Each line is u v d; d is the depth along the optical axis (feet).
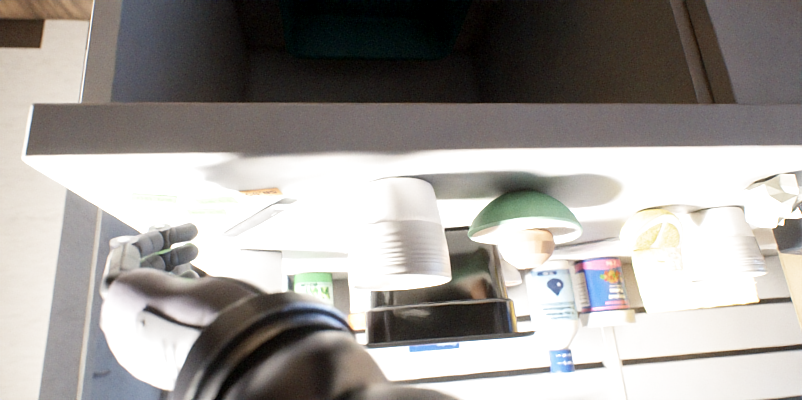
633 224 1.358
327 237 1.442
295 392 0.384
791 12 1.205
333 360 0.422
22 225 4.106
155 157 0.789
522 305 2.431
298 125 0.838
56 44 4.628
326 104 0.859
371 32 2.486
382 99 2.693
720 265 1.380
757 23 1.177
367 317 1.368
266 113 0.836
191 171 0.853
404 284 1.071
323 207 1.133
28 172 4.241
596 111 0.935
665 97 1.274
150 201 0.987
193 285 0.604
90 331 4.518
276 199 1.046
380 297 1.360
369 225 0.928
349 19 2.479
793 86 1.134
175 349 0.584
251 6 2.369
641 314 2.507
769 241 2.195
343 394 0.403
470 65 2.843
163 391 7.148
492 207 1.043
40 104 0.786
